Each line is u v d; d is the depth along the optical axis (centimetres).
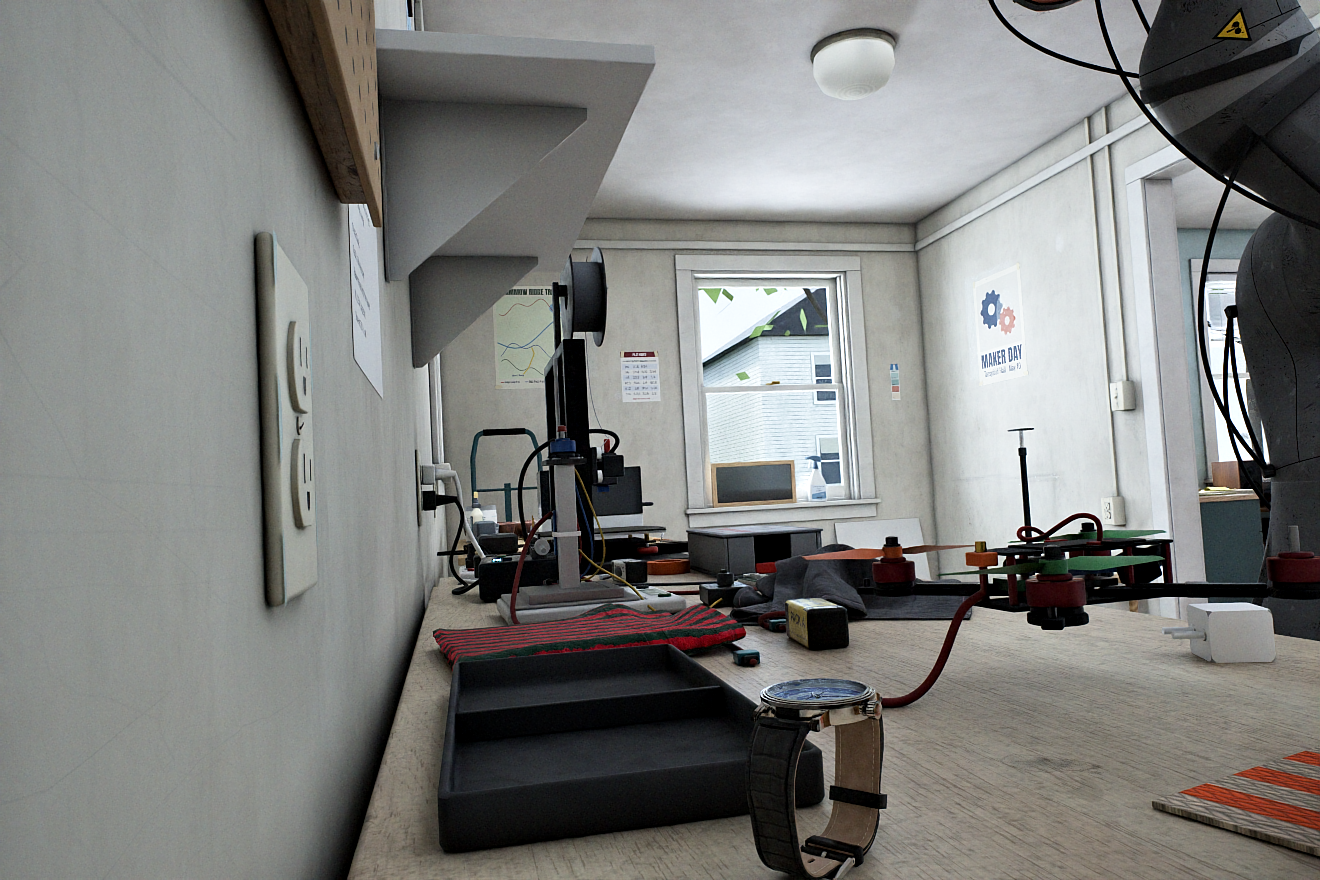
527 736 49.2
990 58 337.9
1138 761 40.7
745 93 356.4
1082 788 37.6
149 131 18.1
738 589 102.8
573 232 133.5
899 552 60.8
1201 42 81.2
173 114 19.8
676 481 506.7
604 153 103.6
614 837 35.0
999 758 42.2
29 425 12.5
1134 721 47.2
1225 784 36.3
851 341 534.2
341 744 42.3
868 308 539.7
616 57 82.1
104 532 15.0
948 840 32.9
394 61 79.7
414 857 34.0
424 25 293.4
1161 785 37.4
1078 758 41.6
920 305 547.5
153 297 18.0
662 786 35.8
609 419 500.3
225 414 23.3
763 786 29.2
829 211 515.6
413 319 140.0
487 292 143.6
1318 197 79.6
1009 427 464.9
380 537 68.5
